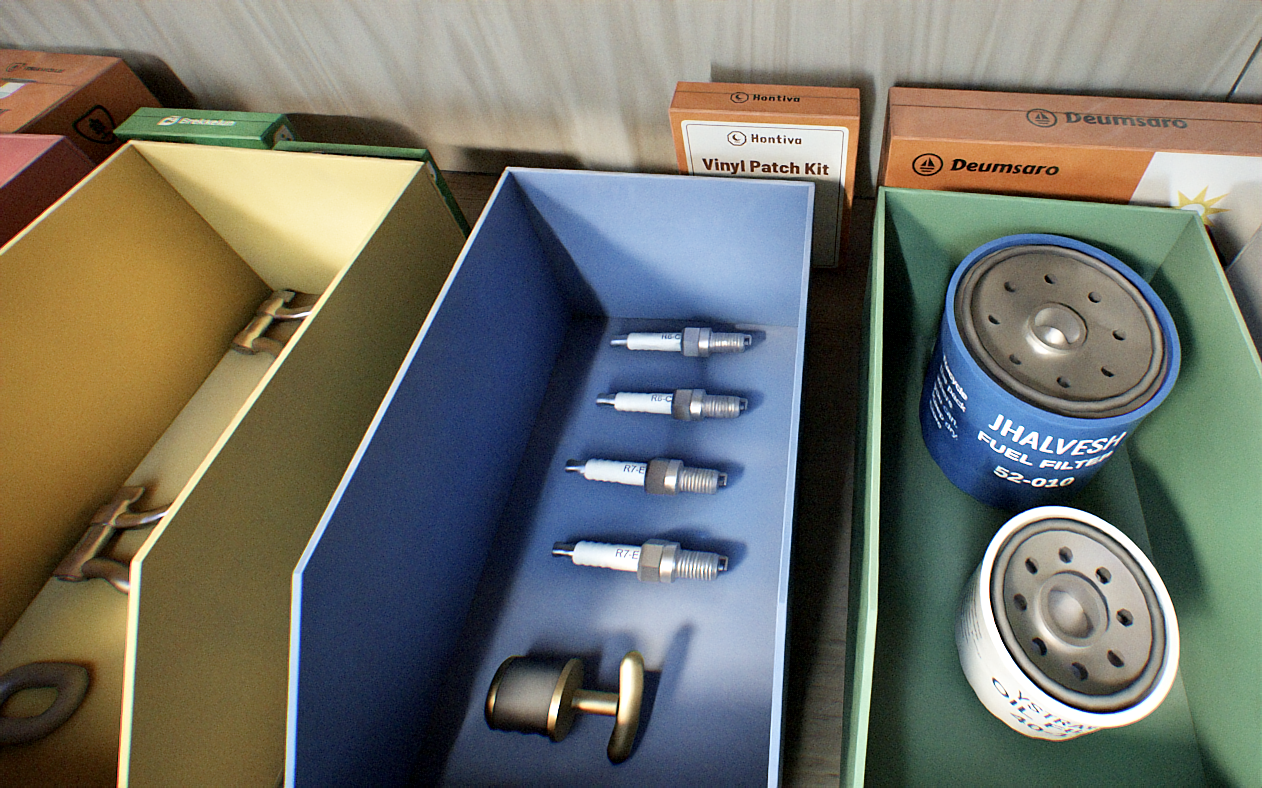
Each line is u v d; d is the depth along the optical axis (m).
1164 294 0.331
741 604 0.305
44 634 0.293
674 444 0.355
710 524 0.329
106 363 0.323
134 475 0.339
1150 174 0.358
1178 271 0.319
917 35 0.391
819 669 0.293
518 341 0.337
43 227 0.293
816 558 0.323
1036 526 0.258
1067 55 0.394
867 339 0.315
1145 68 0.397
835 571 0.319
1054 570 0.256
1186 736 0.276
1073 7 0.372
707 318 0.404
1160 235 0.322
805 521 0.334
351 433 0.287
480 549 0.309
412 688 0.261
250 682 0.246
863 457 0.275
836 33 0.394
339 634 0.219
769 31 0.396
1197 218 0.307
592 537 0.323
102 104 0.407
